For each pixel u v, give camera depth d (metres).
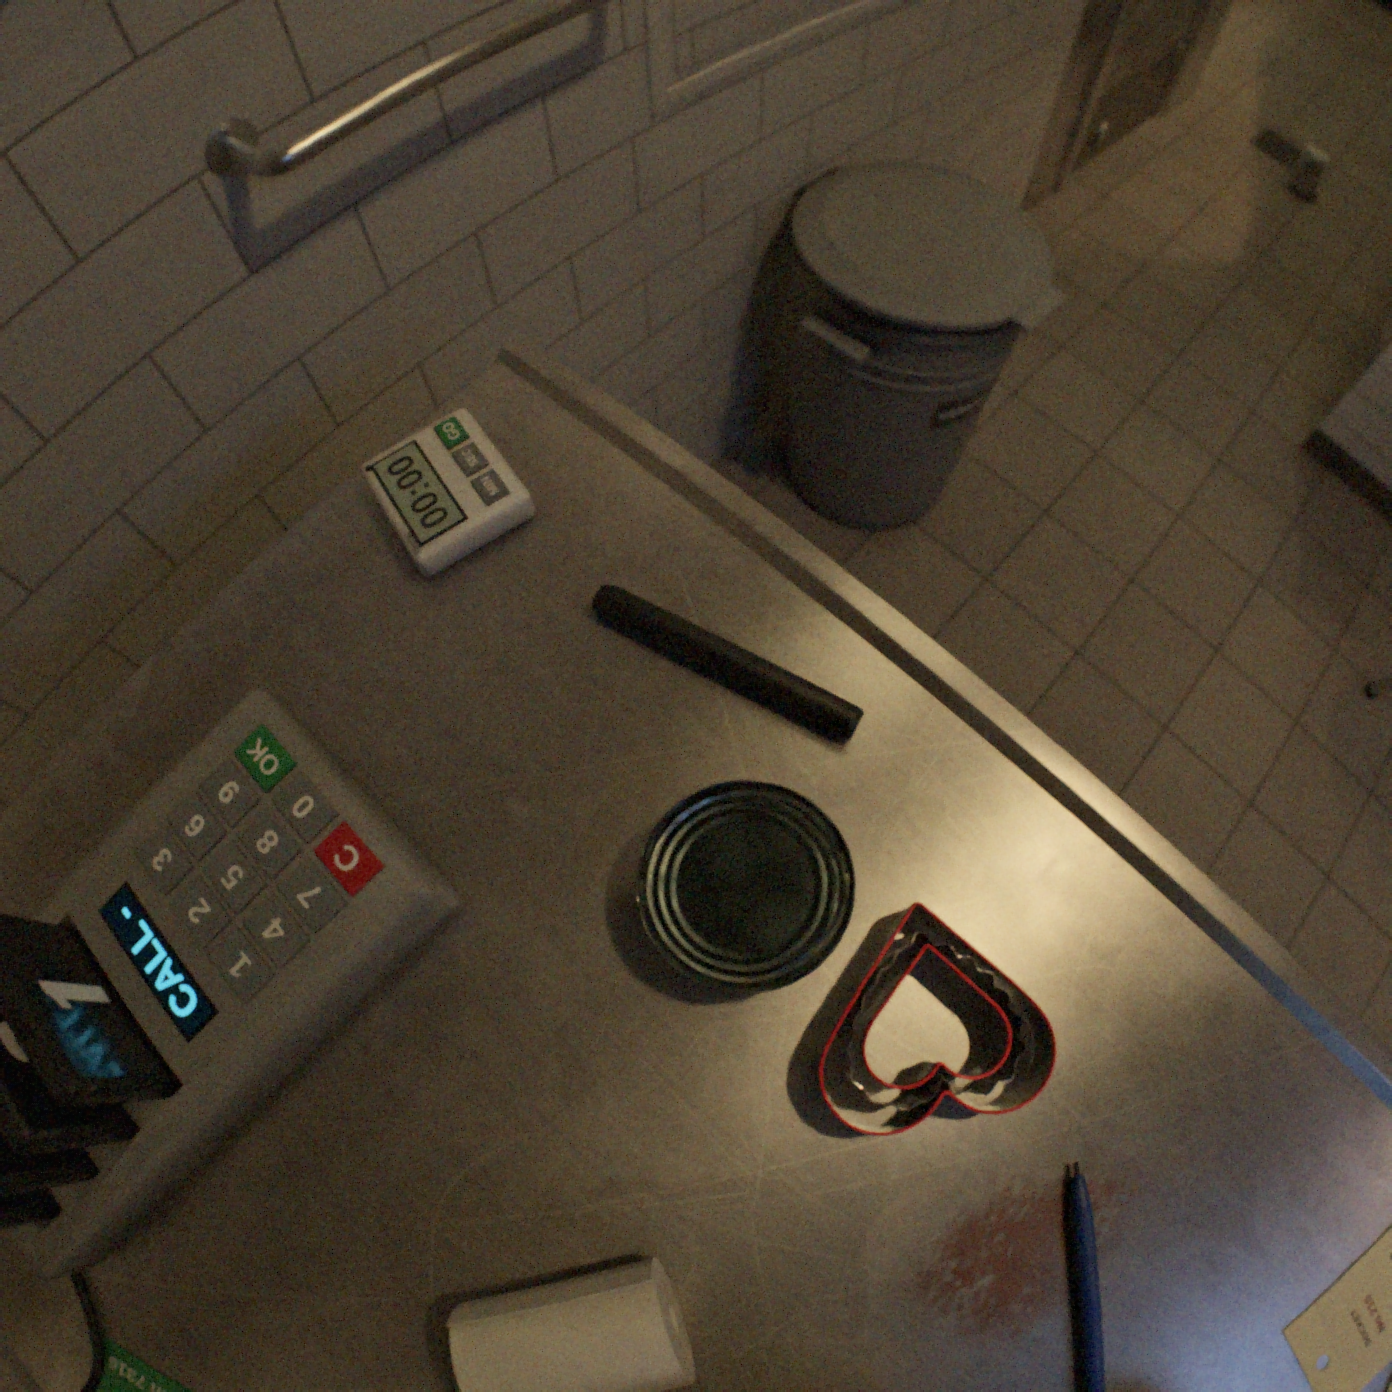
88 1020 0.268
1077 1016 0.337
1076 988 0.341
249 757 0.332
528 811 0.374
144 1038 0.294
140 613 0.734
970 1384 0.284
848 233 0.970
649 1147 0.325
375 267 0.678
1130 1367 0.281
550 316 0.906
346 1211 0.315
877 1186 0.317
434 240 0.704
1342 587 1.403
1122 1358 0.283
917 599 1.402
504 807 0.375
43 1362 0.279
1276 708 1.322
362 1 0.472
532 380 0.455
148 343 0.556
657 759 0.381
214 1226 0.310
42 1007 0.248
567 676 0.396
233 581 0.419
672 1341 0.257
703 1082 0.334
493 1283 0.305
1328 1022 0.323
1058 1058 0.332
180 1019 0.297
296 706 0.394
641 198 0.864
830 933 0.324
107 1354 0.283
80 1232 0.266
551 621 0.405
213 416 0.656
